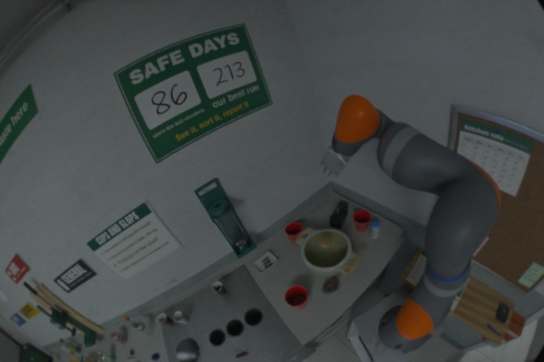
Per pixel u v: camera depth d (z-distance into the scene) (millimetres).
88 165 503
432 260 222
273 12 668
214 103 706
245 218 977
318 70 812
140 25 432
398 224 842
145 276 765
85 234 545
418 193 651
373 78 591
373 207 980
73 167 463
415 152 287
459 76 286
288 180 1045
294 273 900
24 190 305
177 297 886
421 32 314
